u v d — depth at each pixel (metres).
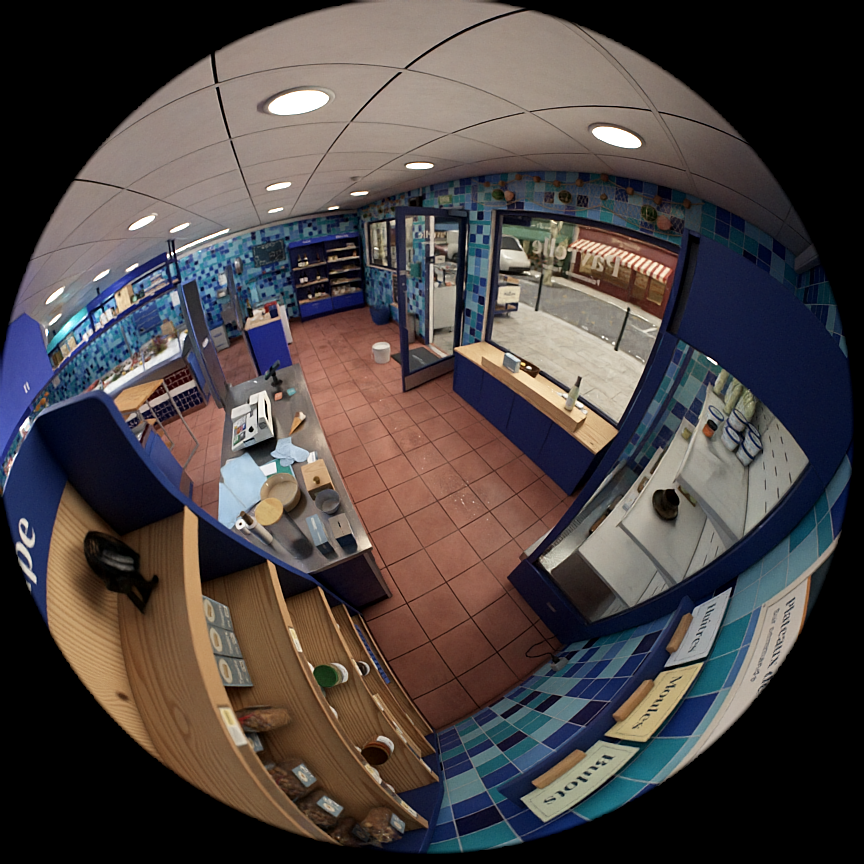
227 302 4.401
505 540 1.790
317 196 2.496
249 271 4.297
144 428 1.412
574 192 1.224
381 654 1.184
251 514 0.975
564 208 1.396
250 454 1.245
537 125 0.596
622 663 0.466
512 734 0.442
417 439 2.595
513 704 0.718
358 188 2.433
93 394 0.164
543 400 2.003
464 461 2.382
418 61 0.214
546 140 0.744
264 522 0.661
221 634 0.351
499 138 0.863
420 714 0.877
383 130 0.808
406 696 0.896
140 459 0.262
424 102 0.513
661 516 0.683
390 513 1.979
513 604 1.420
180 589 0.246
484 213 2.087
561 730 0.320
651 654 0.296
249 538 0.887
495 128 0.733
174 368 2.458
